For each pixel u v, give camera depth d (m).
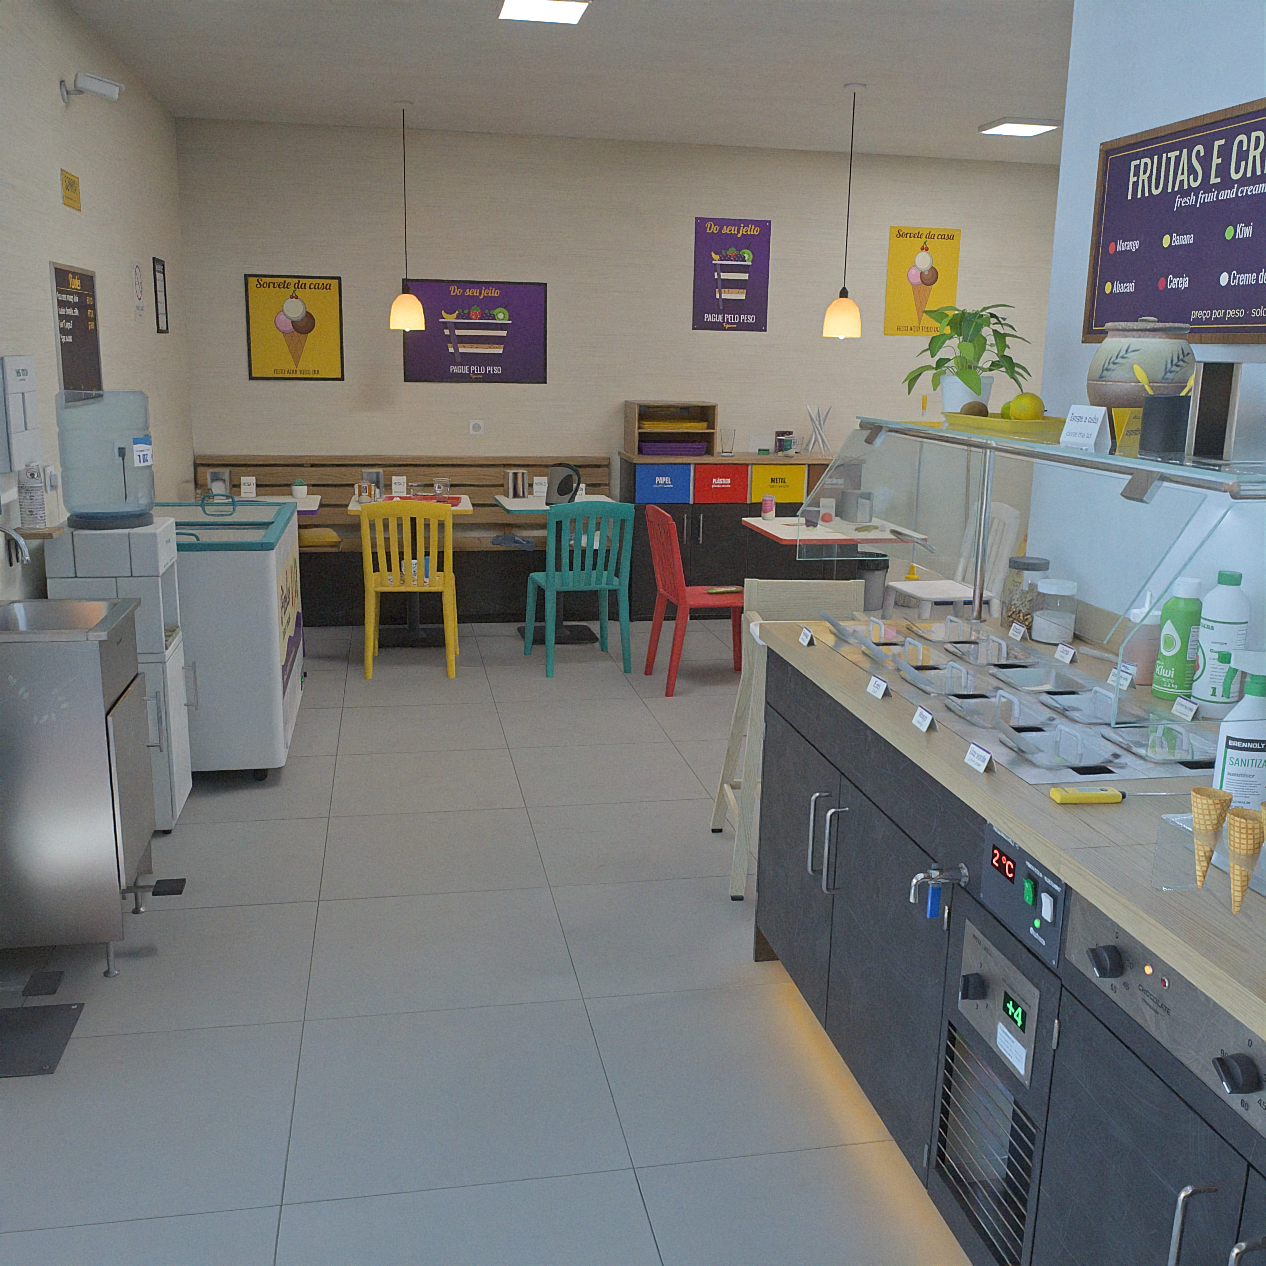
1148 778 1.979
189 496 6.839
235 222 6.787
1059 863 1.691
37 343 3.929
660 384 7.439
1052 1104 1.766
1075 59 2.919
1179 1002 1.465
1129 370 2.200
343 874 3.734
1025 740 2.070
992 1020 1.935
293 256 6.884
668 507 7.138
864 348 7.632
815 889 2.760
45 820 2.971
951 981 2.084
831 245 7.449
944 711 2.324
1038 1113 1.805
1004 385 7.862
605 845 3.997
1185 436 1.994
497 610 7.119
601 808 4.318
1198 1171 1.440
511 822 4.173
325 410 7.102
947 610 7.800
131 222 5.428
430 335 7.116
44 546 3.724
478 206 7.013
